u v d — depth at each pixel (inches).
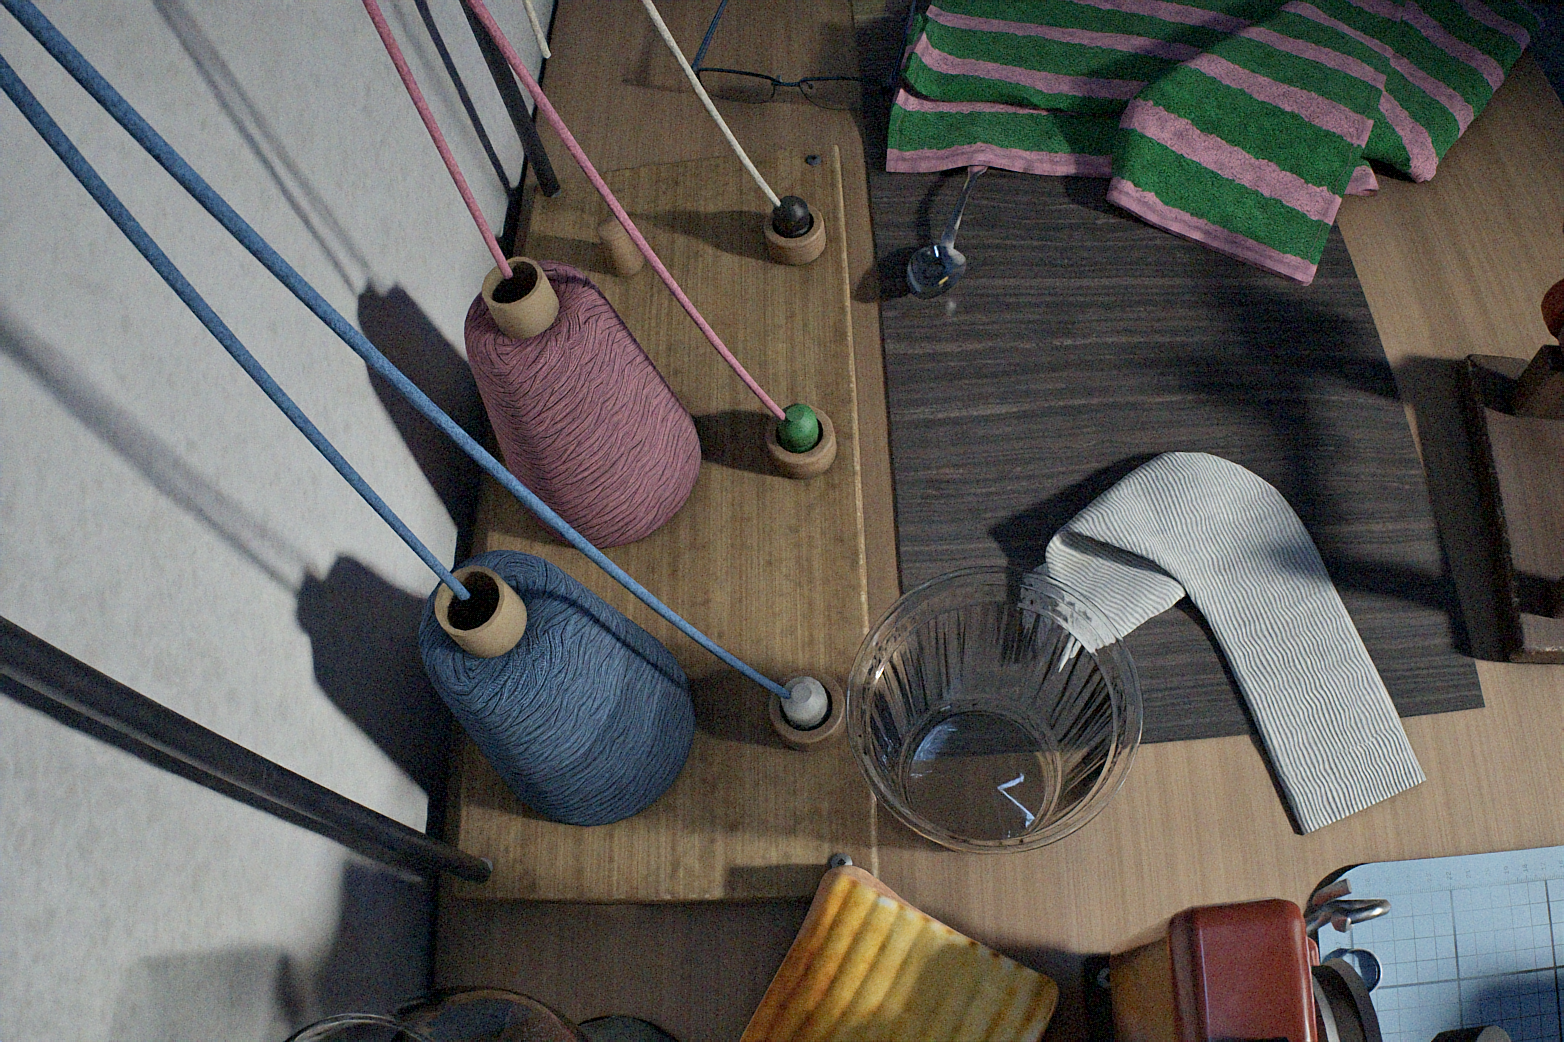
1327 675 17.96
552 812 17.70
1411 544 18.85
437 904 19.25
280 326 15.44
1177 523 19.41
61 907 9.86
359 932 16.25
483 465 10.67
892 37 27.09
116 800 11.03
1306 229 22.24
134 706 9.60
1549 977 14.86
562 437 17.83
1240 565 19.16
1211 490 19.61
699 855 17.87
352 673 17.05
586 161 14.04
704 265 23.53
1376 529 19.11
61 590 10.49
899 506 20.94
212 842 12.77
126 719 9.53
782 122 26.22
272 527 14.99
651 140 26.64
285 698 14.96
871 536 20.80
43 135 6.38
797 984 16.19
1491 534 18.38
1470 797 16.64
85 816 10.47
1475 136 23.08
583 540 12.35
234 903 13.05
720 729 18.81
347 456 17.42
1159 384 21.25
